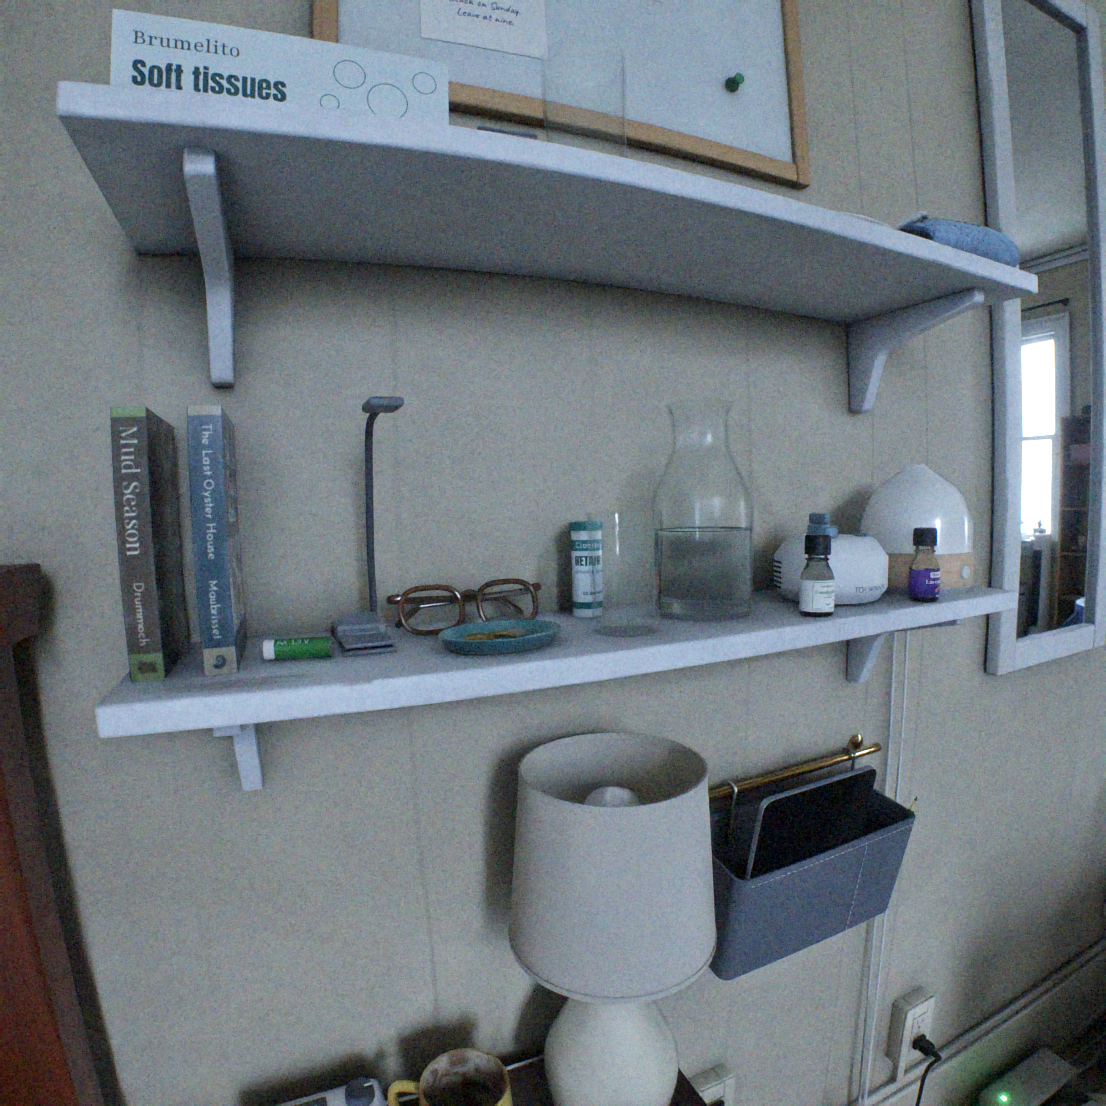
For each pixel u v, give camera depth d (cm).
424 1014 60.7
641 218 45.7
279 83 34.9
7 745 38.3
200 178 33.3
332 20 48.4
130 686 36.8
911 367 79.4
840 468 75.4
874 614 54.6
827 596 53.7
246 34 33.8
